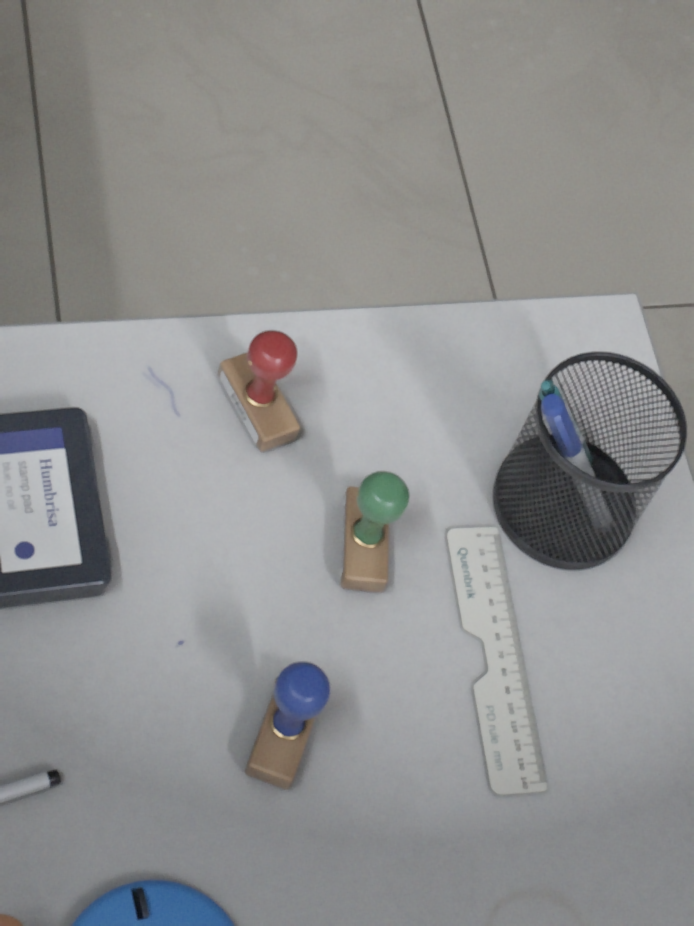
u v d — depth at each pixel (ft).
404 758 3.419
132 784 3.294
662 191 7.551
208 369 3.796
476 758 3.447
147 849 3.236
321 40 7.639
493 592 3.634
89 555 3.451
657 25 8.069
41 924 3.132
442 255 7.152
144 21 7.510
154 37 7.473
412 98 7.562
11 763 3.272
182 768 3.327
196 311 6.793
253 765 3.300
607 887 3.360
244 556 3.581
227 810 3.301
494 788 3.413
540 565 3.697
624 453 3.793
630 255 7.334
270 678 3.454
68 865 3.194
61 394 3.697
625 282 7.255
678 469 3.886
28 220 6.868
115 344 3.786
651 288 7.264
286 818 3.314
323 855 3.290
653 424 3.678
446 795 3.396
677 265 7.353
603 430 3.903
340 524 3.660
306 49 7.596
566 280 7.203
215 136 7.256
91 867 3.200
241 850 3.267
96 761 3.304
